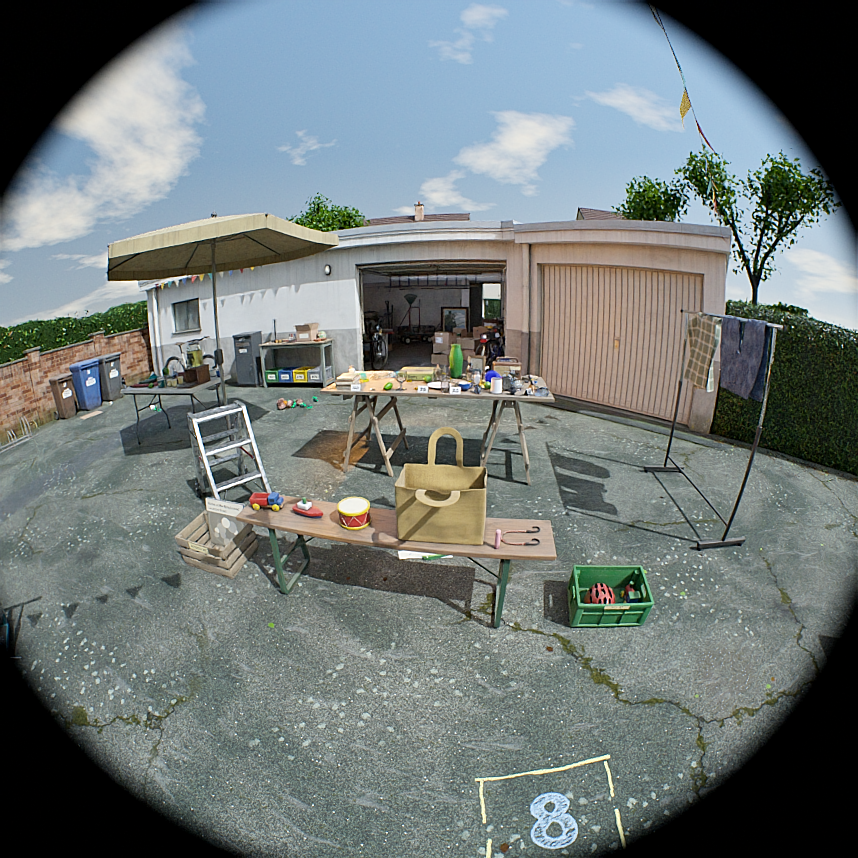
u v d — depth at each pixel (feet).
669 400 13.554
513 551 4.589
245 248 11.928
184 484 9.306
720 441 11.332
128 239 5.888
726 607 4.254
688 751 2.202
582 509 8.075
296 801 2.204
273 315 20.782
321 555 6.807
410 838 1.888
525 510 8.242
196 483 8.547
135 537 6.597
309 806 2.170
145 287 21.294
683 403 13.068
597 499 8.434
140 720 2.621
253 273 20.139
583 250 14.272
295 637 4.764
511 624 5.042
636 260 12.616
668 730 2.606
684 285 11.741
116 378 19.983
